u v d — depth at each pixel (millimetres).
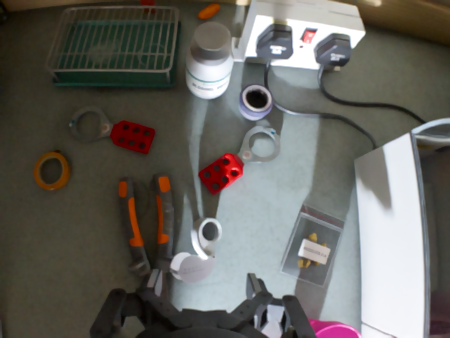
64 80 385
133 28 418
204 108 400
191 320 154
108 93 389
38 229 334
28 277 317
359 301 358
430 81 470
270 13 321
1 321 295
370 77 449
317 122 415
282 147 399
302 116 414
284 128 406
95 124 377
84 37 406
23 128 363
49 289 317
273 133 395
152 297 188
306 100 422
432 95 462
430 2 408
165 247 330
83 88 387
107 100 387
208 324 163
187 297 337
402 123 436
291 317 172
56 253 330
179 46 420
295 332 157
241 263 355
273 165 391
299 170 393
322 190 390
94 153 367
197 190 371
